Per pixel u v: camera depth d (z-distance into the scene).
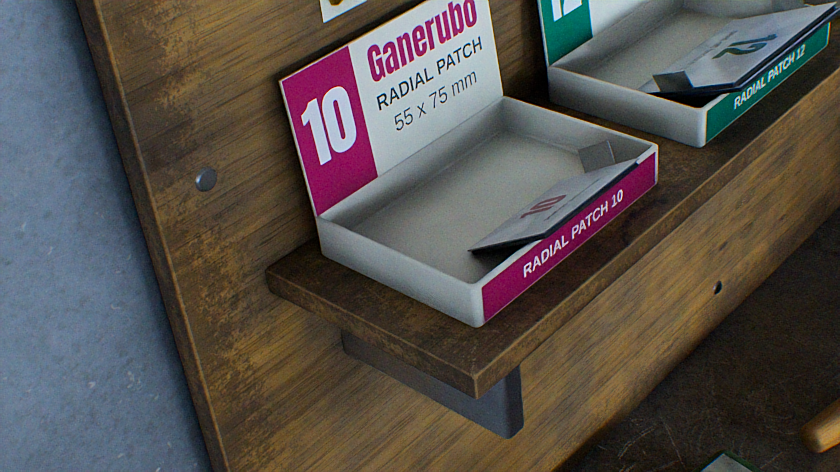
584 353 0.880
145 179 0.519
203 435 0.623
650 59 0.726
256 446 0.633
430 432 0.757
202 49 0.516
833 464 0.909
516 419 0.588
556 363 0.853
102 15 0.473
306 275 0.583
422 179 0.634
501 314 0.541
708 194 0.622
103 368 0.574
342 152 0.584
